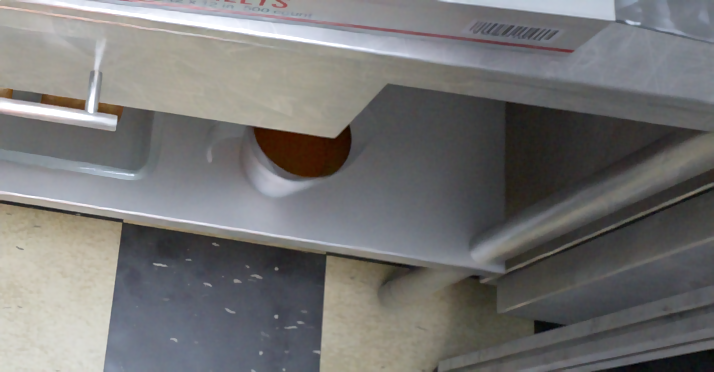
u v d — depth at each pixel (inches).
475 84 26.93
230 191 48.62
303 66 27.60
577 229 44.78
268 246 60.53
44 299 59.44
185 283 59.78
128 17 26.58
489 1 24.30
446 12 24.81
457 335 58.83
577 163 45.65
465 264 47.49
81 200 48.44
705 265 38.65
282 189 46.23
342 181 48.80
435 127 49.73
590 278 43.27
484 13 24.62
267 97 30.39
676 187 38.18
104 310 59.24
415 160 49.16
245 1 25.59
